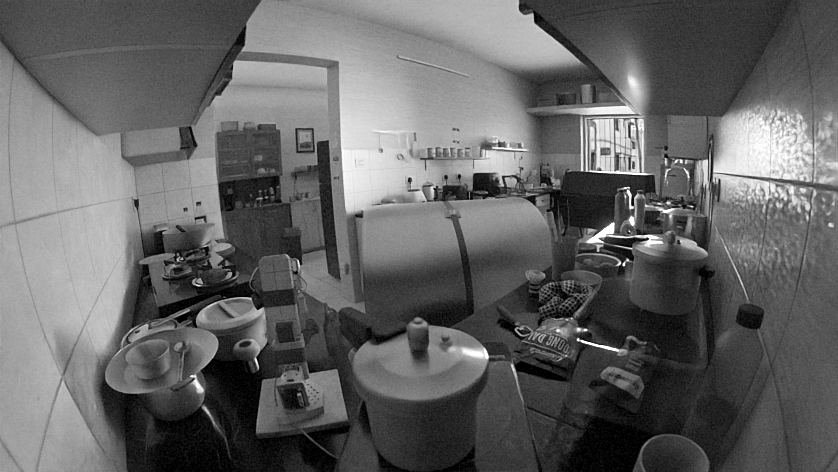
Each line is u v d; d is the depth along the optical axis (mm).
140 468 287
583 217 4487
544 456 382
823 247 139
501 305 916
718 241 807
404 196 3117
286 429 428
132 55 270
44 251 237
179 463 325
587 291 837
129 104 446
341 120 2678
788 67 186
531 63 4095
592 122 5195
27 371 135
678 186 3266
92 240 492
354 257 2973
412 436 303
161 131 1188
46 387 161
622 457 347
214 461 349
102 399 312
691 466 216
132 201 1330
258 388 545
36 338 172
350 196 2855
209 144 1910
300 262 4327
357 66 2695
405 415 286
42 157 241
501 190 3821
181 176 1793
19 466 66
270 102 4529
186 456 342
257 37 1991
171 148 1242
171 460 325
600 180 4205
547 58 3822
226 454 368
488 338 738
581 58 481
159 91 436
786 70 194
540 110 4822
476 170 4167
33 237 208
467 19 2736
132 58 278
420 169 3440
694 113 794
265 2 1954
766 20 187
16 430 84
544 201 4498
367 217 1547
